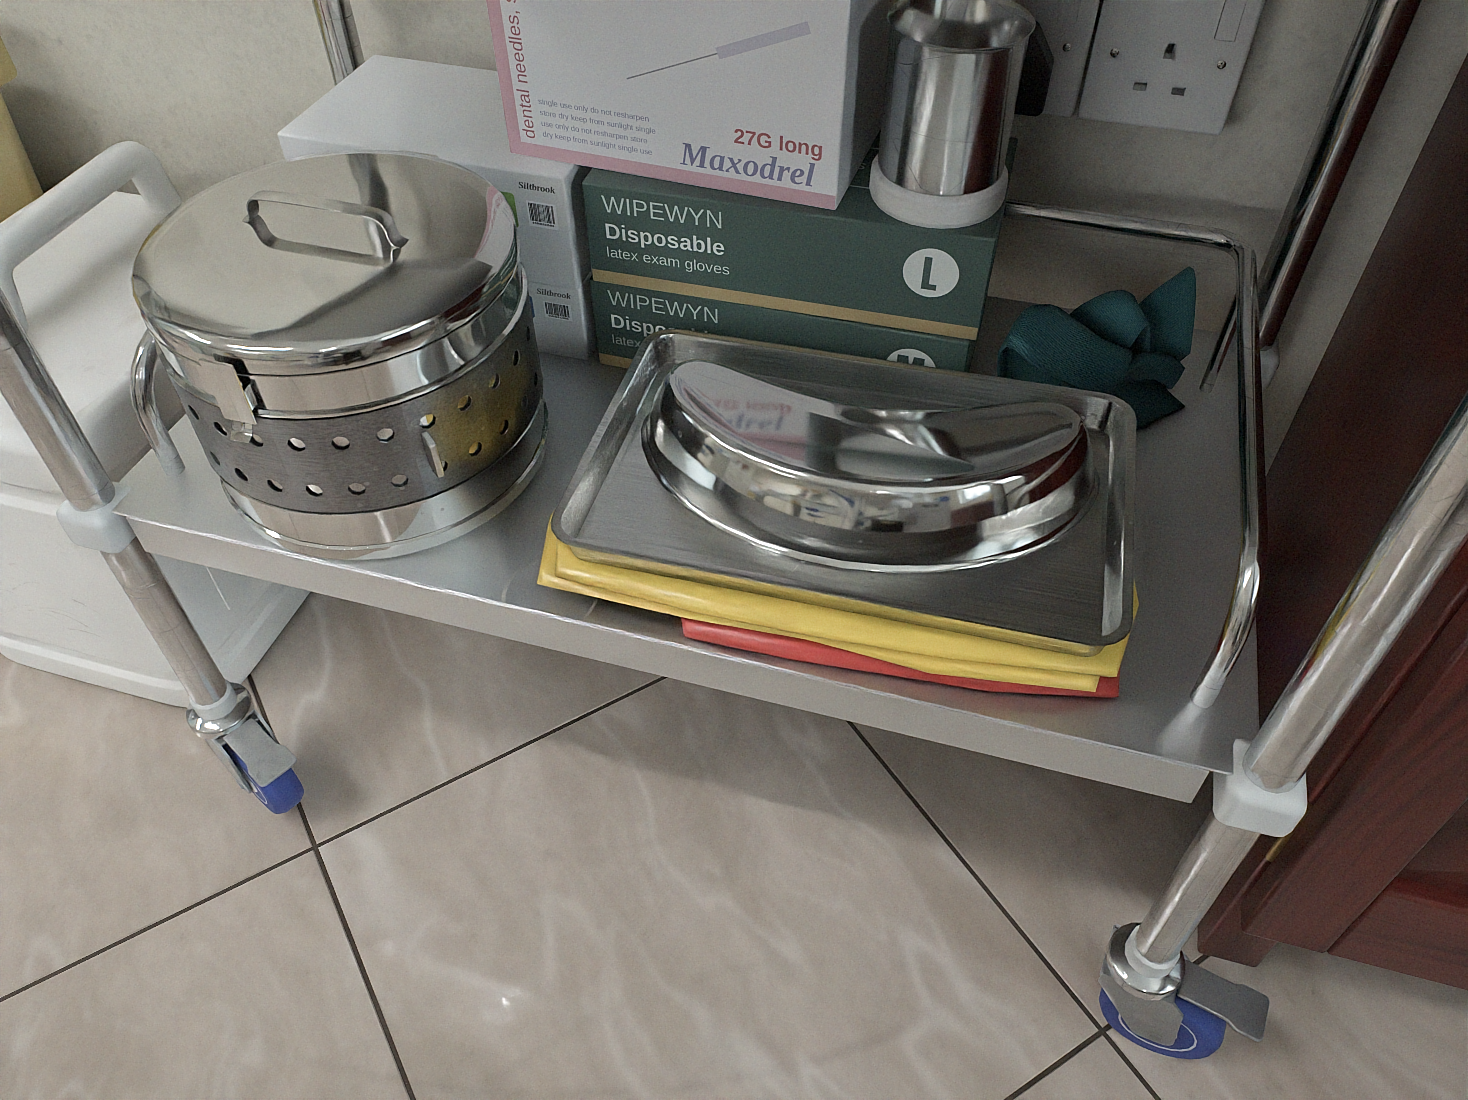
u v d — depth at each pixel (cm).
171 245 56.2
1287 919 66.6
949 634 53.6
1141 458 66.5
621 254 66.0
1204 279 77.6
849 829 83.6
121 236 85.6
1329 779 60.0
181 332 51.7
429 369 54.2
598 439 59.9
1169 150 72.0
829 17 53.6
